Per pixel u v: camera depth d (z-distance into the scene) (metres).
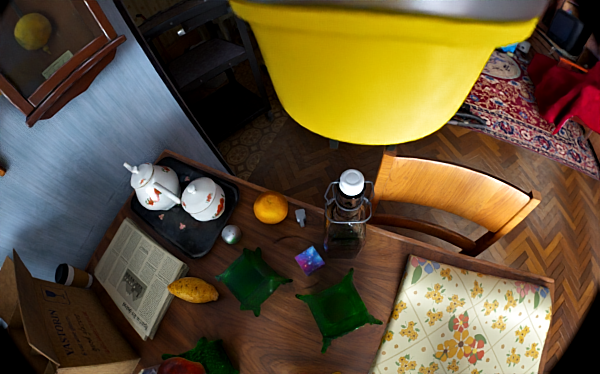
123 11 0.395
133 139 0.574
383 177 0.428
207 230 0.464
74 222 0.432
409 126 0.057
